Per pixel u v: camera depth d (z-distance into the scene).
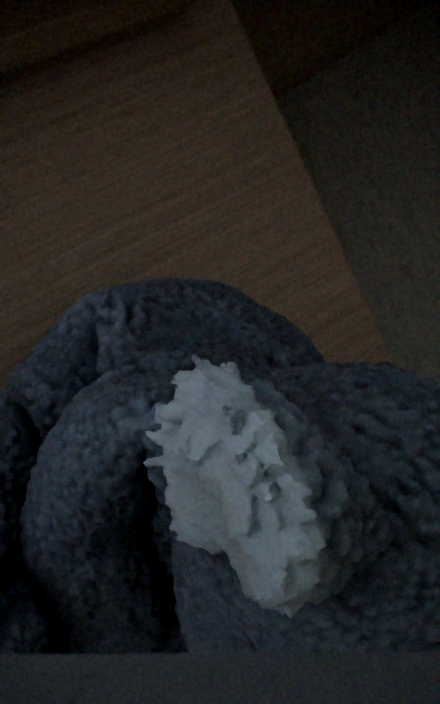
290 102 1.141
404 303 1.165
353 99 1.055
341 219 1.178
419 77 0.966
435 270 1.092
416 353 1.196
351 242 1.185
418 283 1.126
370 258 1.172
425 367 1.196
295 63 0.857
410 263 1.119
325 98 1.090
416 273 1.120
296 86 1.113
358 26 0.815
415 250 1.101
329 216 1.193
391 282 1.164
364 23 0.815
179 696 0.089
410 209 1.073
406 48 0.960
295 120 1.151
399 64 0.978
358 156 1.096
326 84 1.077
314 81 1.090
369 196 1.116
